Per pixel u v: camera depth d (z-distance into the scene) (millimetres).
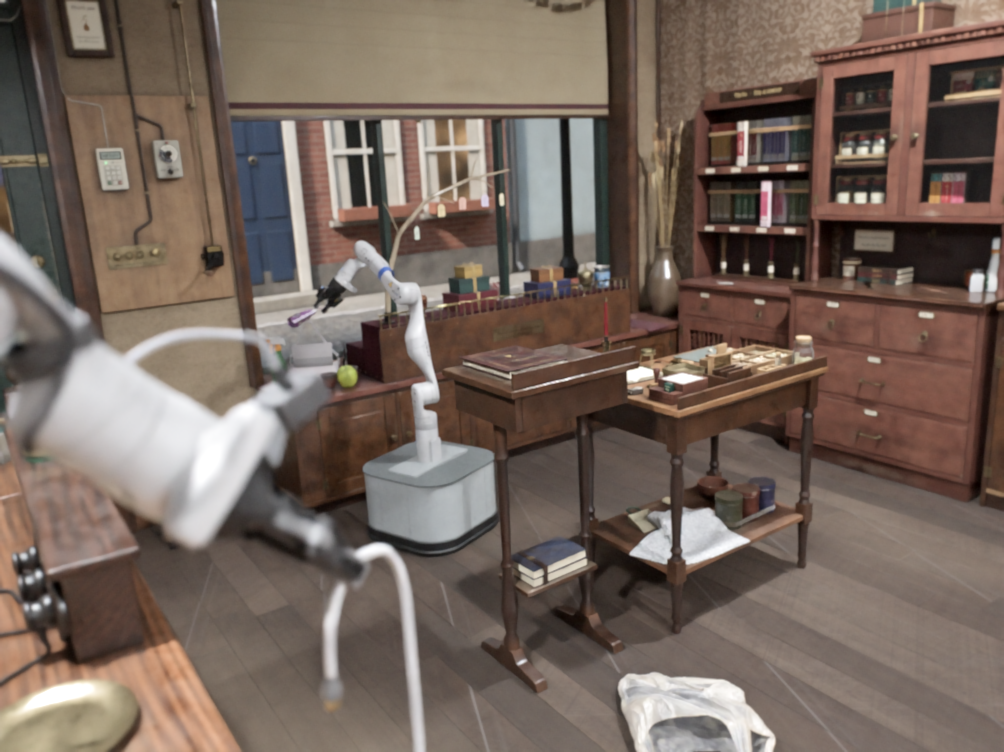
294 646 2576
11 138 3047
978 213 3229
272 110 3699
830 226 4048
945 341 3291
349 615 2742
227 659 2524
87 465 465
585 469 2421
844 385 3710
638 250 4965
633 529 2794
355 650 2536
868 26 3482
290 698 2317
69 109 3090
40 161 3095
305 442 3442
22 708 853
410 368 3690
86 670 929
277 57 3672
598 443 4316
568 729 2128
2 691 898
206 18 3314
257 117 3658
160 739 805
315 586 2952
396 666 2442
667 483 3727
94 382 452
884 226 3822
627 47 4662
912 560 2909
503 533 2286
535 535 3268
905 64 3359
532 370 2038
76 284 3212
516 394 2014
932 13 3271
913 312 3380
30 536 1304
